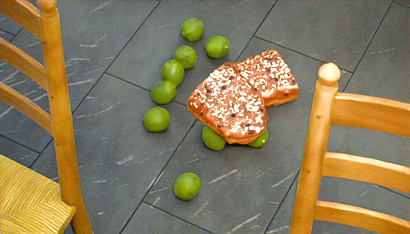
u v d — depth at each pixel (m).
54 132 1.343
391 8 2.350
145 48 2.281
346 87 2.182
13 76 2.232
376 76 2.201
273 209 1.963
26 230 1.432
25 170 1.516
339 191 1.989
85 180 2.026
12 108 2.166
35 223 1.440
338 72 1.062
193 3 2.381
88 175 2.034
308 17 2.337
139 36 2.309
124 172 2.037
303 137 2.087
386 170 1.152
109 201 1.988
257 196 1.986
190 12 2.360
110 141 2.095
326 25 2.316
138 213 1.966
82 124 2.129
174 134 2.103
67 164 1.392
